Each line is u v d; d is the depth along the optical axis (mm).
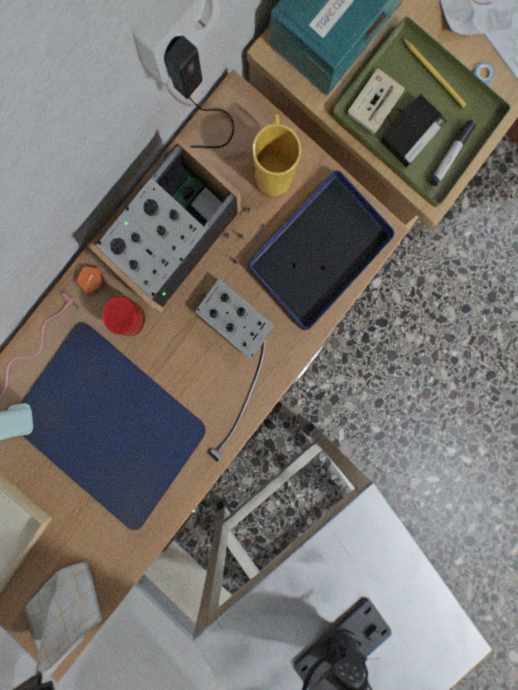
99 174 652
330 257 728
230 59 756
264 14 751
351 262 728
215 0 547
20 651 879
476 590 1424
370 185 814
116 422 709
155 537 702
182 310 726
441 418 1460
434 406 1463
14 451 710
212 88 771
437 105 747
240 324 703
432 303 1485
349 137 746
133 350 721
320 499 1442
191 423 710
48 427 708
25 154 498
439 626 732
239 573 1425
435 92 749
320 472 1447
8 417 609
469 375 1470
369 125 733
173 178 734
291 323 725
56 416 709
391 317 1481
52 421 709
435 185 731
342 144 760
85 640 691
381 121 731
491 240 1500
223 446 712
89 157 604
